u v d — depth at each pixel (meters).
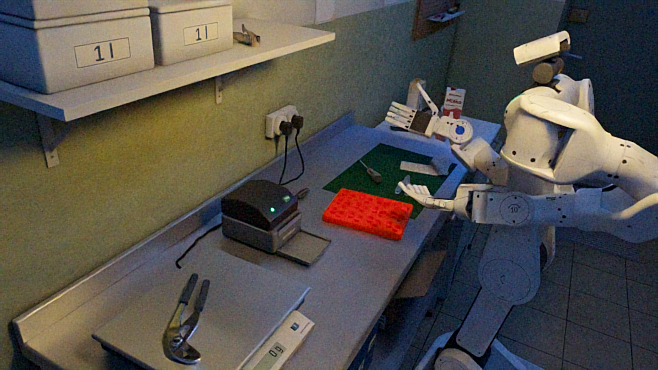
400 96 2.851
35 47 0.628
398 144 2.067
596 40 3.498
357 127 2.209
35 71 0.647
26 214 0.915
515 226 1.071
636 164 0.875
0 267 0.898
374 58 2.304
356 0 1.949
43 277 0.988
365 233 1.428
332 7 1.780
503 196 1.092
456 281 2.695
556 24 3.303
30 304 0.978
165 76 0.781
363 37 2.116
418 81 2.449
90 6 0.676
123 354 0.907
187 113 1.238
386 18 2.299
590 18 3.464
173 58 0.843
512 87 3.594
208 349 0.929
